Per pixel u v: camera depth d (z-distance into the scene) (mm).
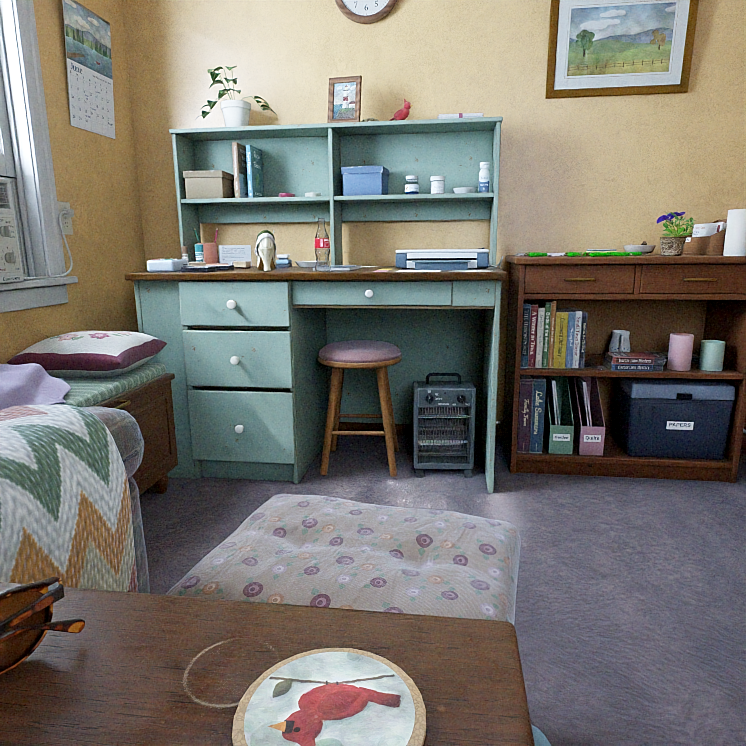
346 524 933
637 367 2030
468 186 2305
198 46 2368
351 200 2255
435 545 873
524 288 2006
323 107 2352
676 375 1994
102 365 1659
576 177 2278
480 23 2209
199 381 2021
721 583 1446
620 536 1682
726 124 2168
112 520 720
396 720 291
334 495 1976
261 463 2098
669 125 2195
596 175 2267
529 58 2211
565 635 1259
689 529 1719
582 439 2117
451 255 2022
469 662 341
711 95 2155
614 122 2218
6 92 1836
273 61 2340
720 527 1730
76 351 1667
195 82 2400
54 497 624
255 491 2013
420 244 2416
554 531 1715
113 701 315
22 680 330
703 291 1923
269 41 2326
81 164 2137
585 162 2262
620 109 2206
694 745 981
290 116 2377
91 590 417
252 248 2517
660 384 2035
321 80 2331
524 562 1549
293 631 370
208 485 2068
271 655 349
